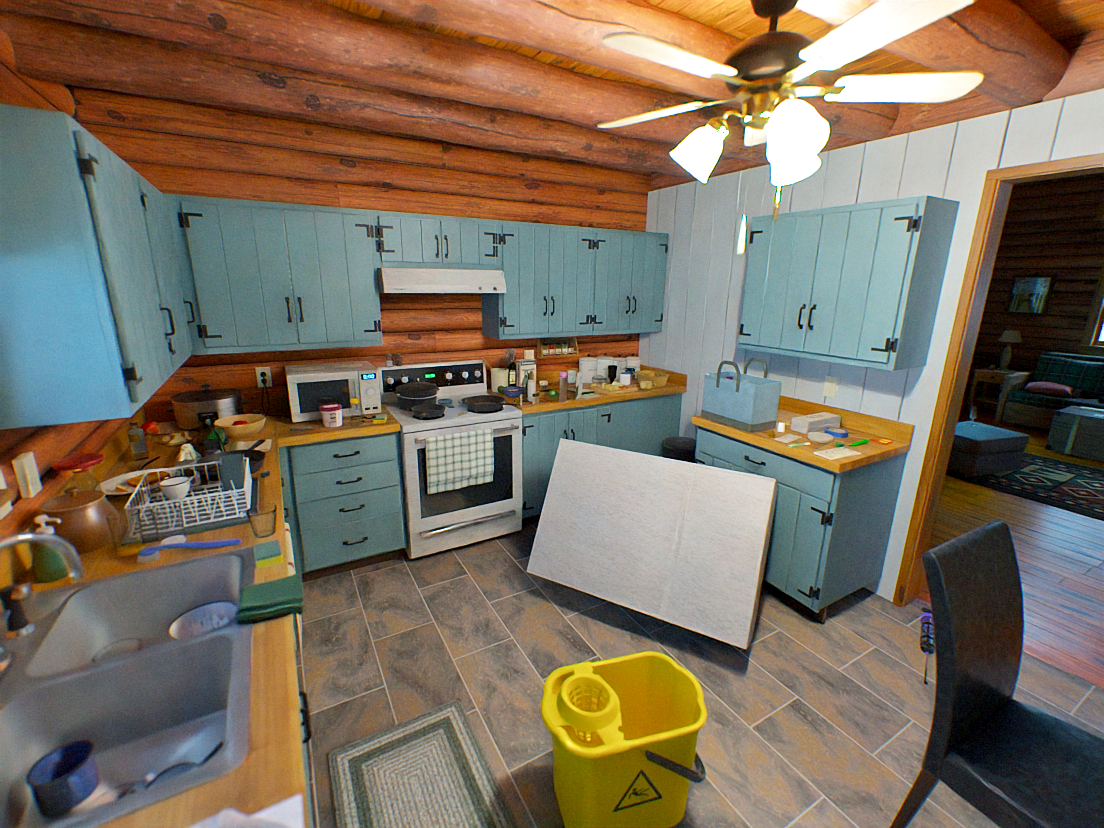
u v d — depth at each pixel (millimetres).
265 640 1094
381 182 3033
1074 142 1913
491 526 3212
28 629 1101
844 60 1103
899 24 956
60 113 1174
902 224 2169
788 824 1584
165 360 1787
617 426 3642
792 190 2940
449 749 1815
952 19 1479
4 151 1143
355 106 2297
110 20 1469
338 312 2764
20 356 1234
